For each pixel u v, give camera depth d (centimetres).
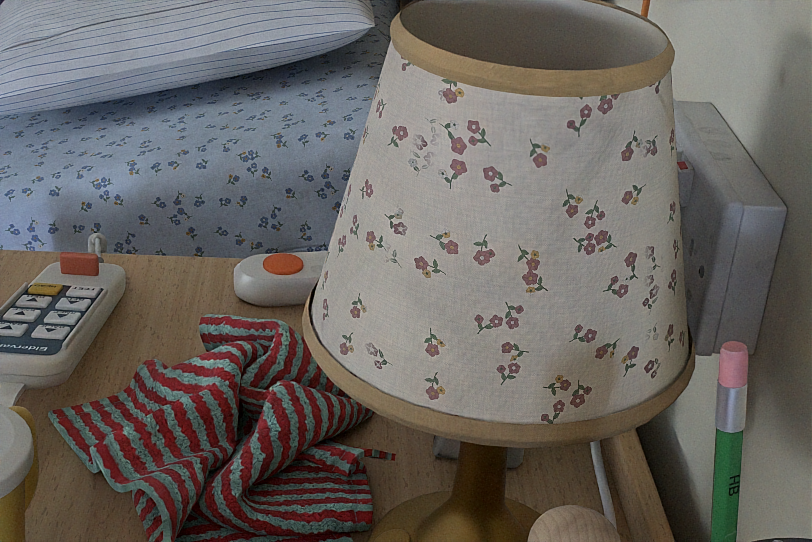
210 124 116.0
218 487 68.8
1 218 110.9
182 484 67.5
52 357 74.9
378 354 54.0
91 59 116.3
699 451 72.6
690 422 74.5
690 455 74.3
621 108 50.1
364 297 54.3
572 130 49.5
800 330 58.1
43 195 110.8
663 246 53.8
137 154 112.7
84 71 116.3
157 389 77.0
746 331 63.2
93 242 97.9
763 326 63.0
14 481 58.1
